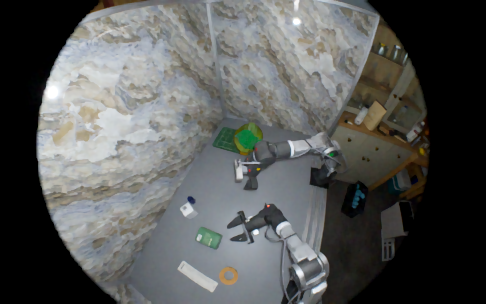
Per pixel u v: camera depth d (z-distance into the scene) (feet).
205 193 2.497
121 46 0.915
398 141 2.192
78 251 0.693
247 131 3.168
